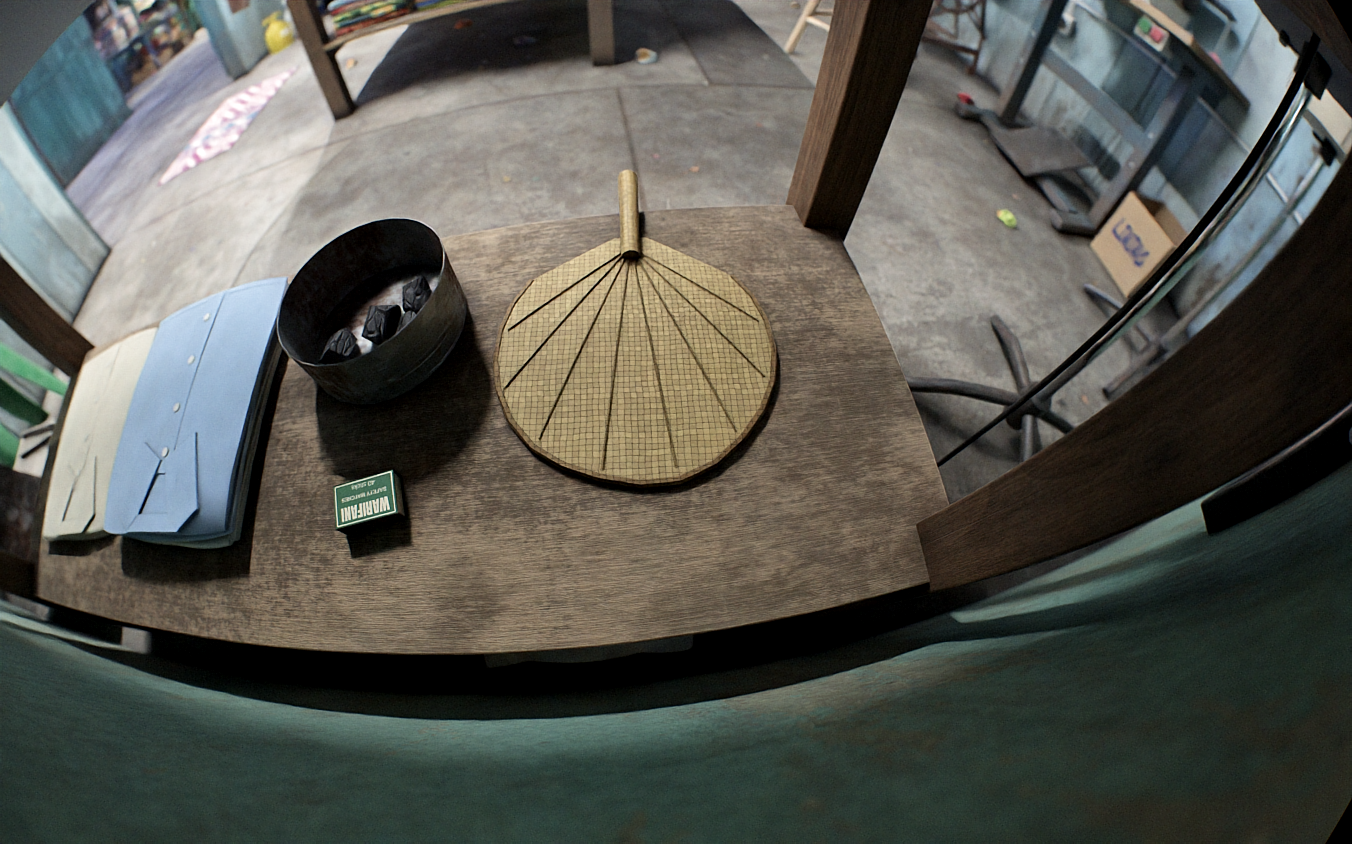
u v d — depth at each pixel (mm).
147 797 59
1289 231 350
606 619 321
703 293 436
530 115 1147
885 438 379
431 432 384
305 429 386
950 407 750
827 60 345
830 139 385
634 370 401
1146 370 796
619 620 321
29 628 263
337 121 1240
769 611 322
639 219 491
